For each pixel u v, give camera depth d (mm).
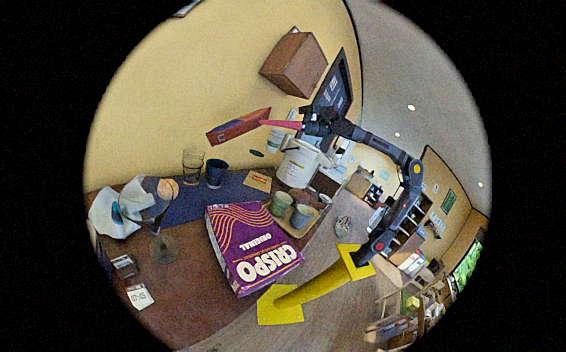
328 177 1973
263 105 521
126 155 149
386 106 1552
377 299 889
